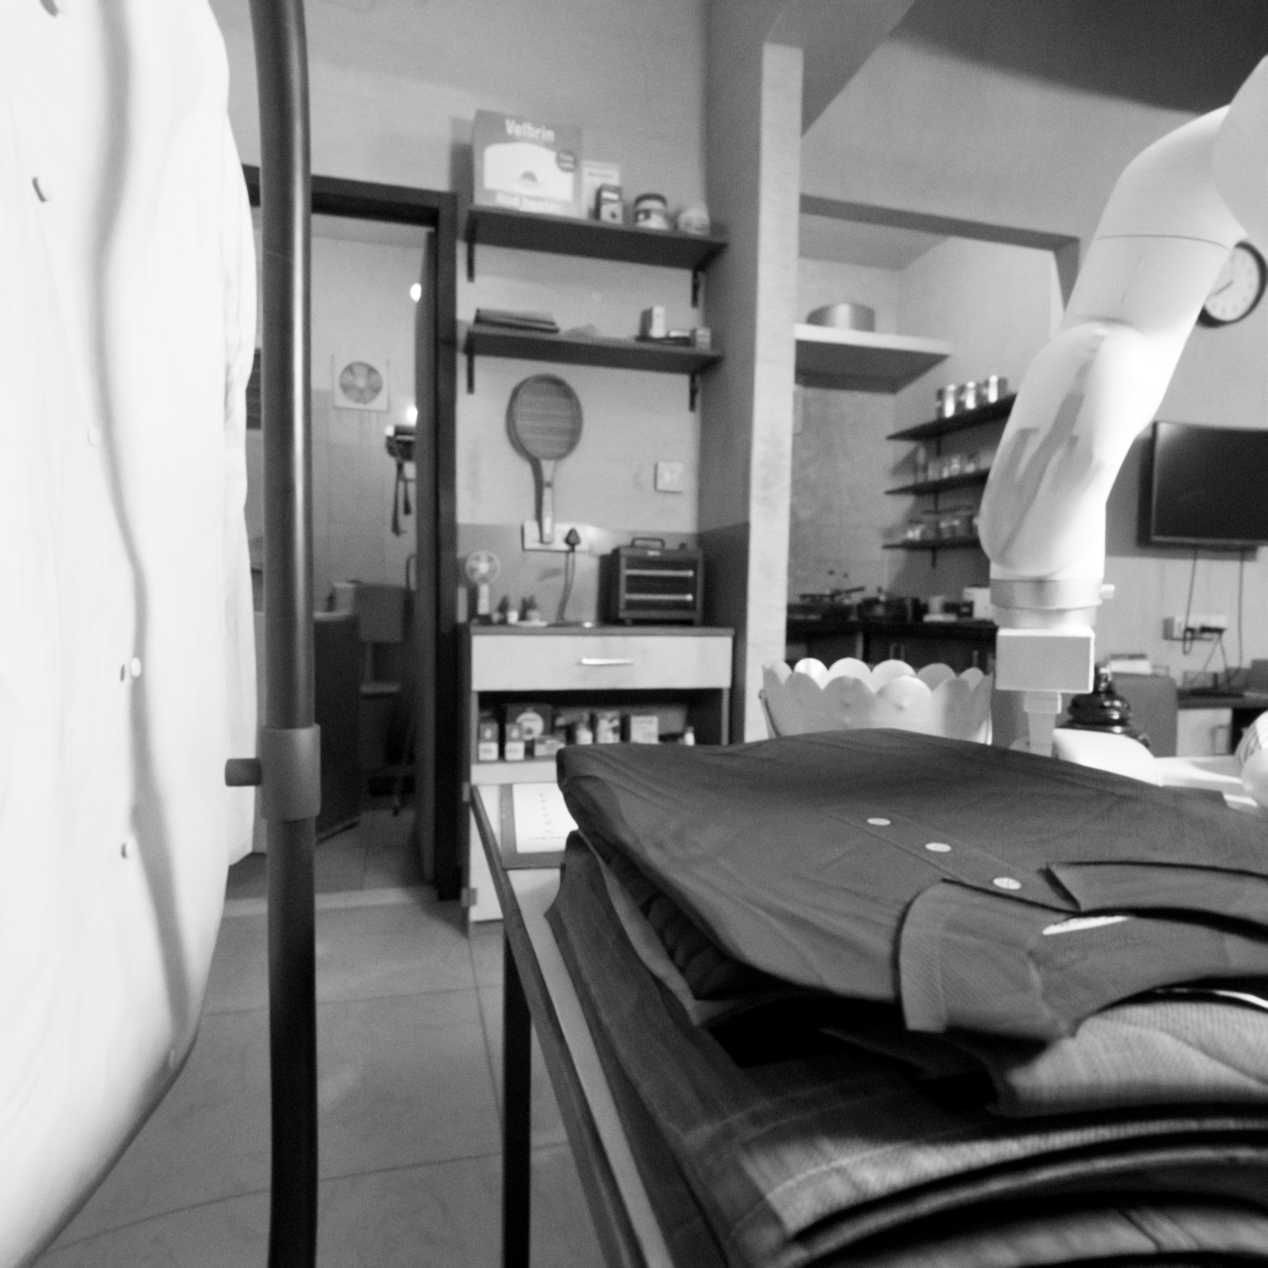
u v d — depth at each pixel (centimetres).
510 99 241.3
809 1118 23.2
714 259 251.3
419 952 214.0
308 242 43.3
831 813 40.7
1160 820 35.2
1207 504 299.5
